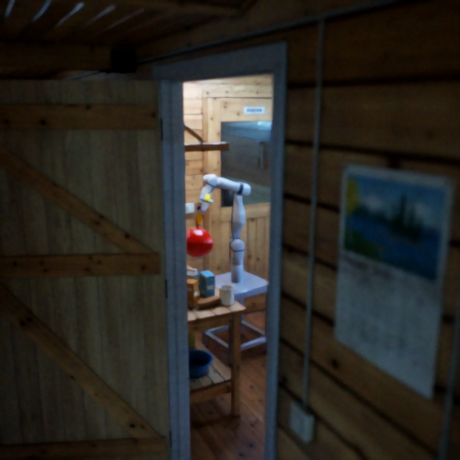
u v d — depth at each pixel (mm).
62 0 1248
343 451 1213
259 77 4125
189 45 1780
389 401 1050
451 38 825
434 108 871
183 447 2525
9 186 2089
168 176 2192
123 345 2305
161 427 2421
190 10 1378
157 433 2423
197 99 3921
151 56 2151
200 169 4059
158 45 2061
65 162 2086
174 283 2317
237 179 5729
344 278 1135
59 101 2026
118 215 2158
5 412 2332
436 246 895
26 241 2150
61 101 2028
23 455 2382
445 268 886
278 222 1346
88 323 2263
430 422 954
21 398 2322
